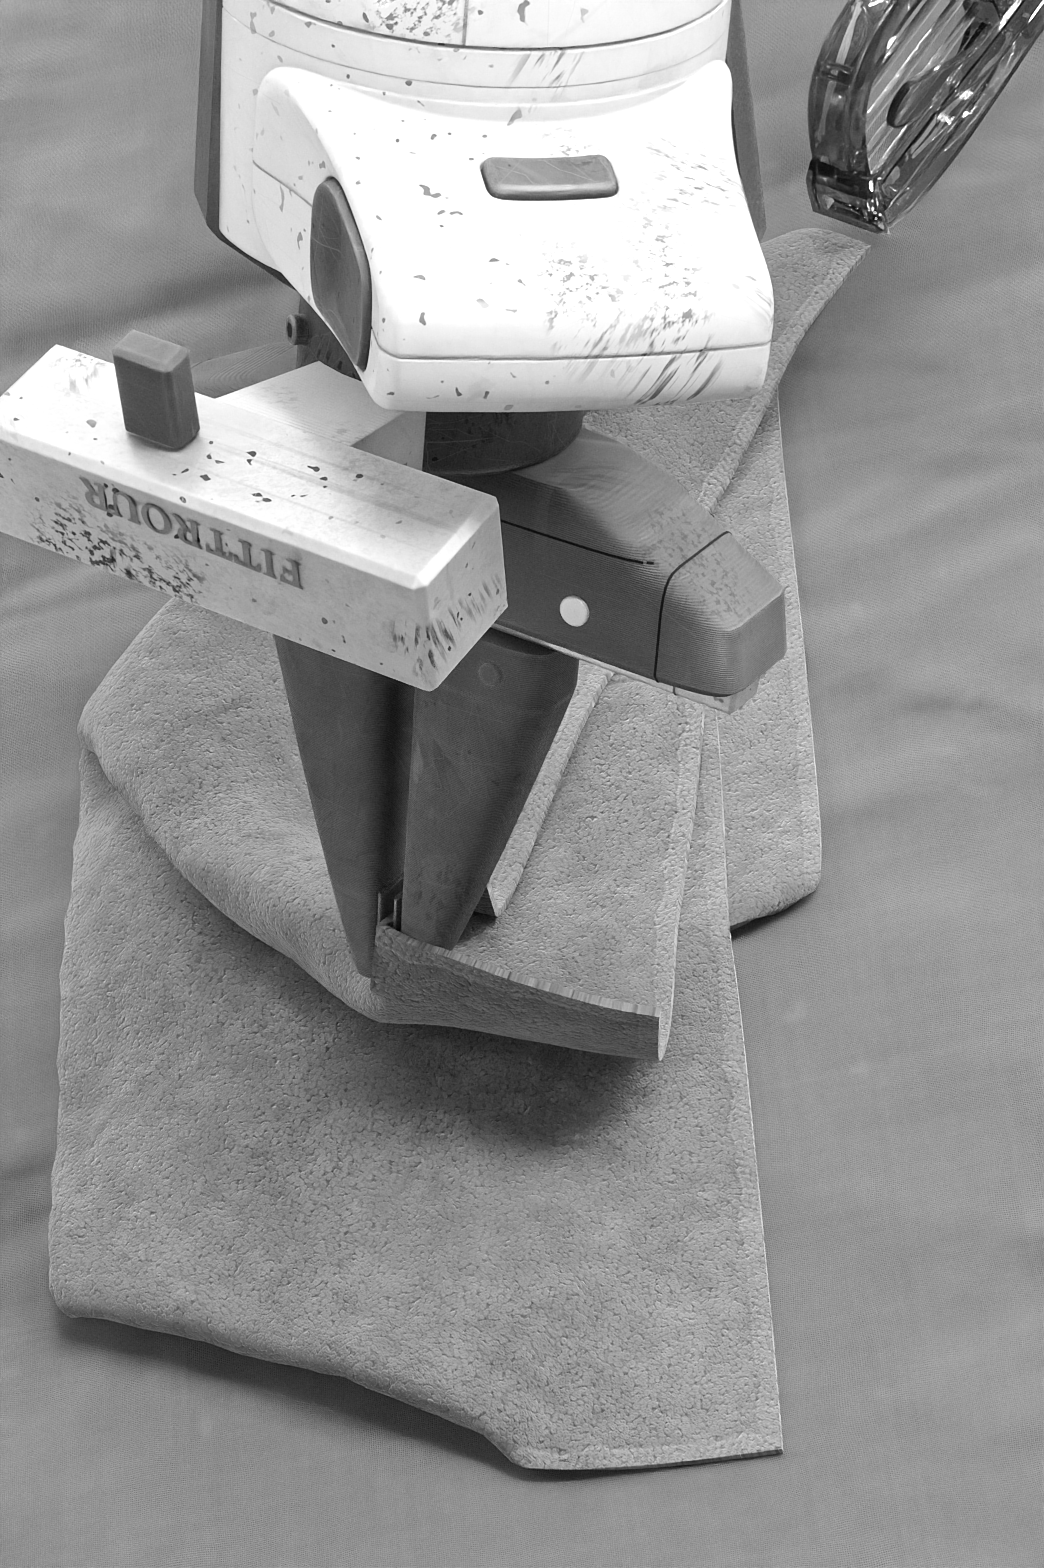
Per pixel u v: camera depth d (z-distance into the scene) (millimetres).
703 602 685
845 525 862
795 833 816
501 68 631
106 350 944
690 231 623
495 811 734
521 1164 782
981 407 871
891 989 796
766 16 952
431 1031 800
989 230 899
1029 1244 758
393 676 645
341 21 632
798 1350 757
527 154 630
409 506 640
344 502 642
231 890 810
